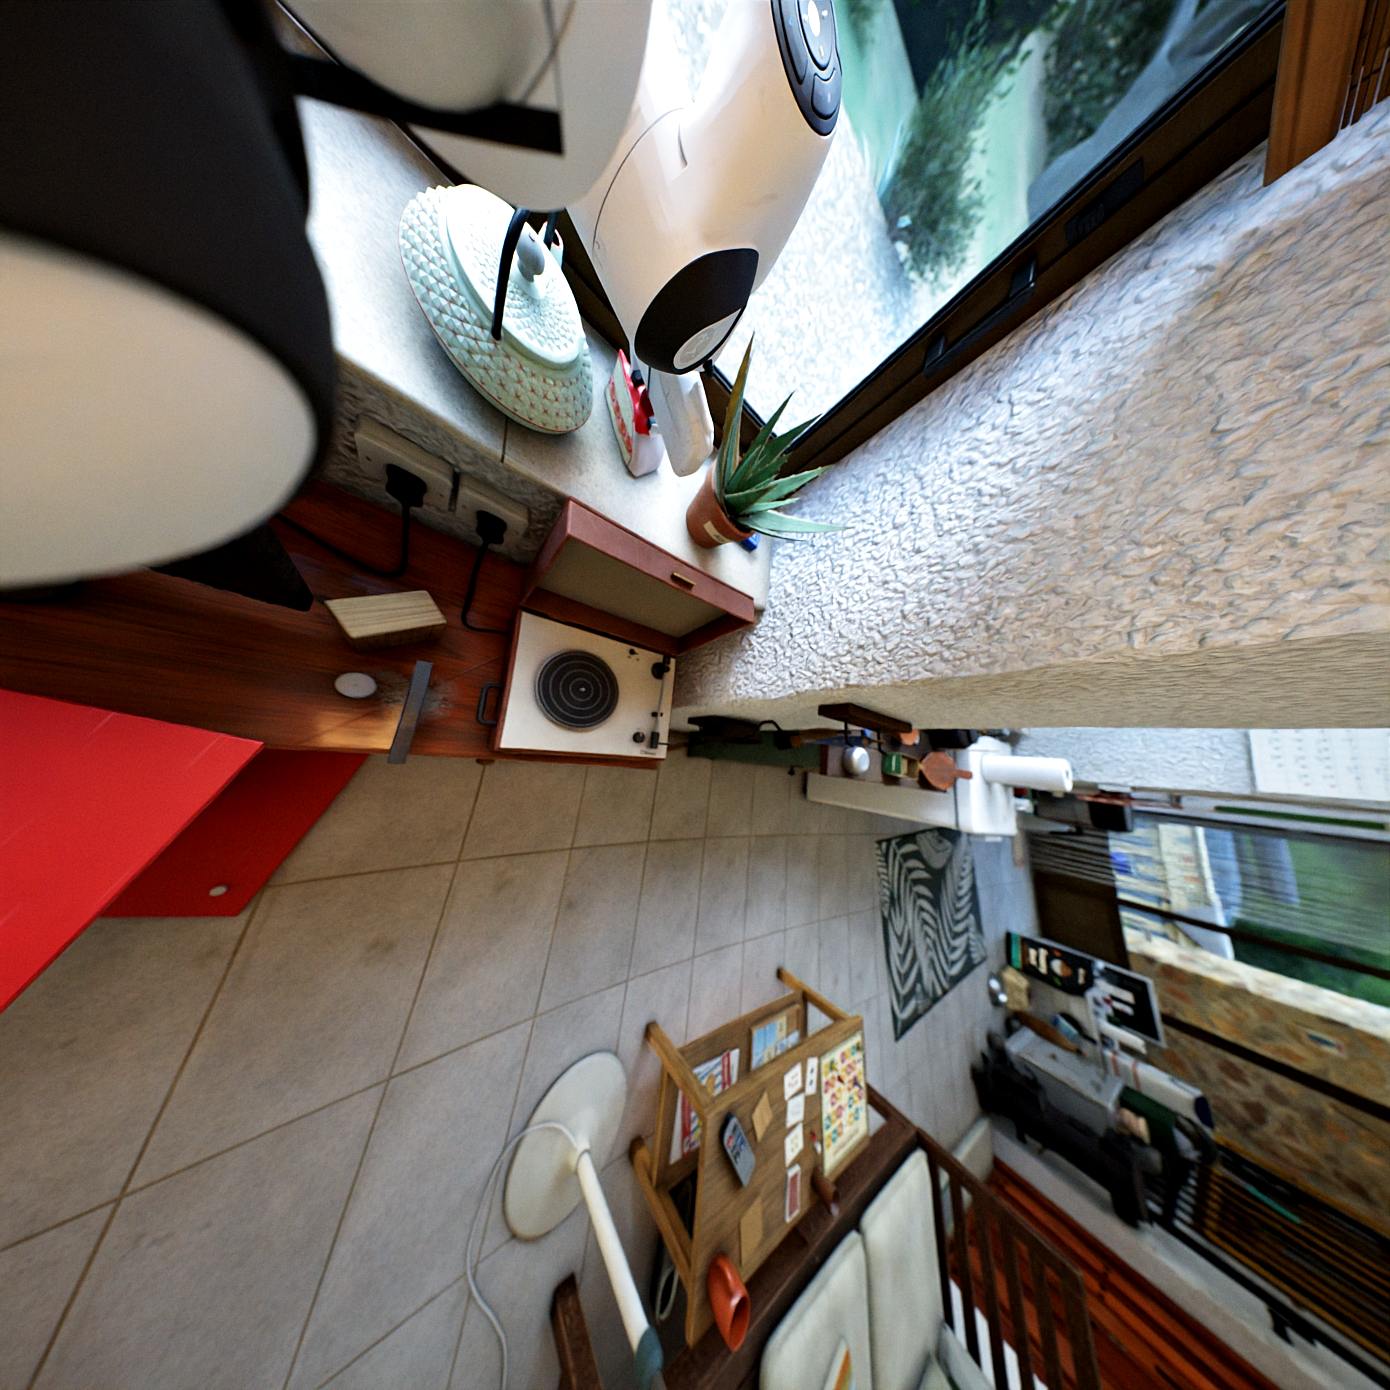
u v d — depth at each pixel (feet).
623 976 4.995
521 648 2.285
